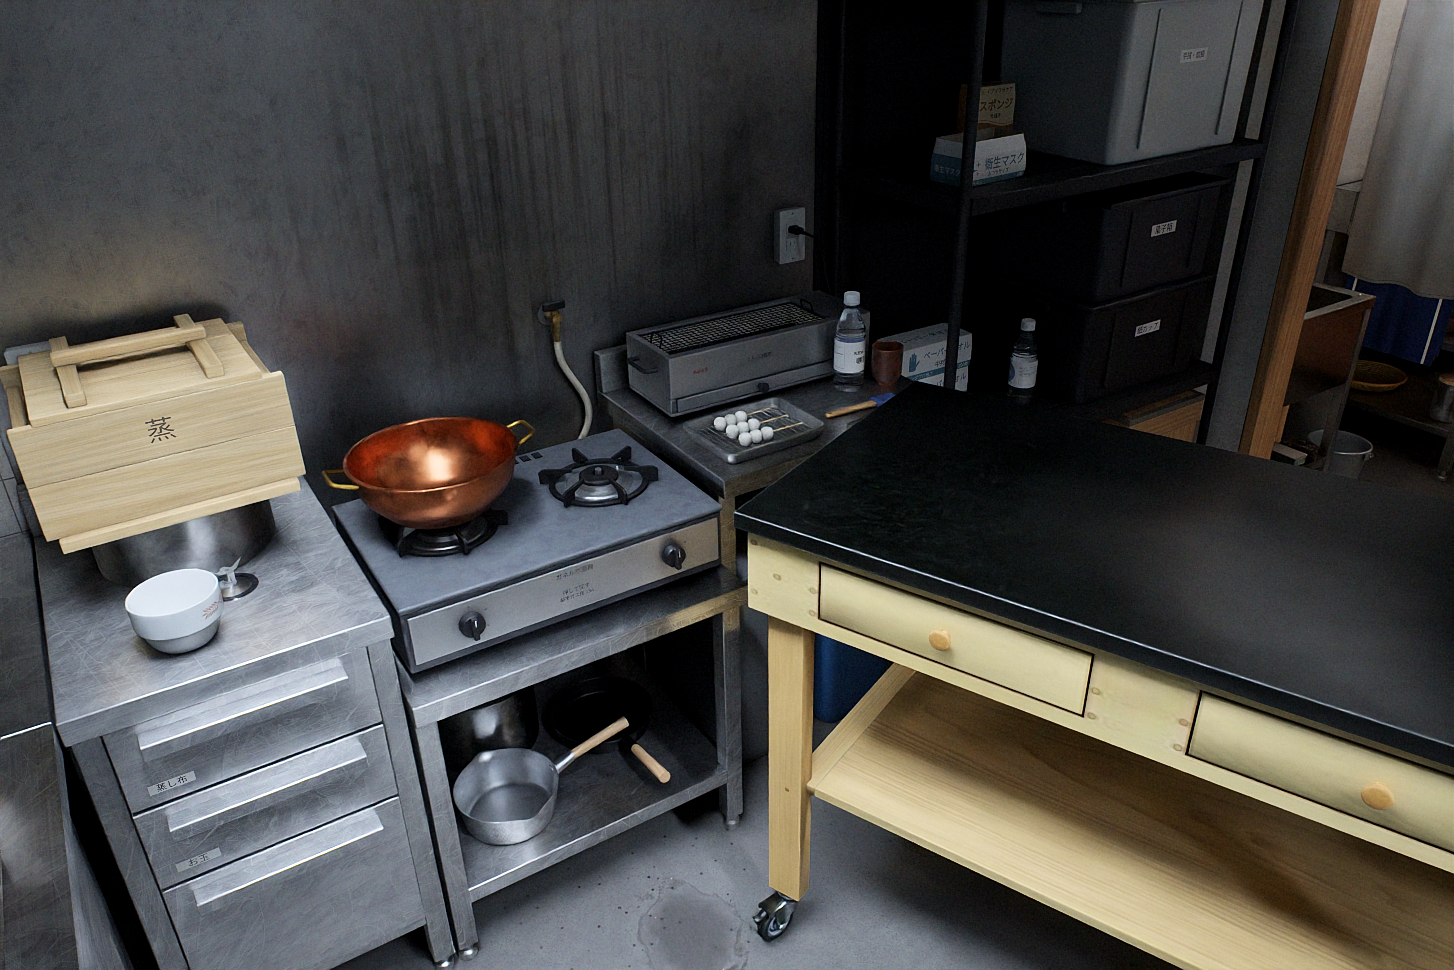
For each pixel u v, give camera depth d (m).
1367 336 3.561
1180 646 1.287
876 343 2.319
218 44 1.712
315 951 1.762
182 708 1.467
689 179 2.264
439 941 1.927
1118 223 2.438
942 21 2.455
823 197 2.467
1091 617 1.344
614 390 2.321
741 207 2.361
